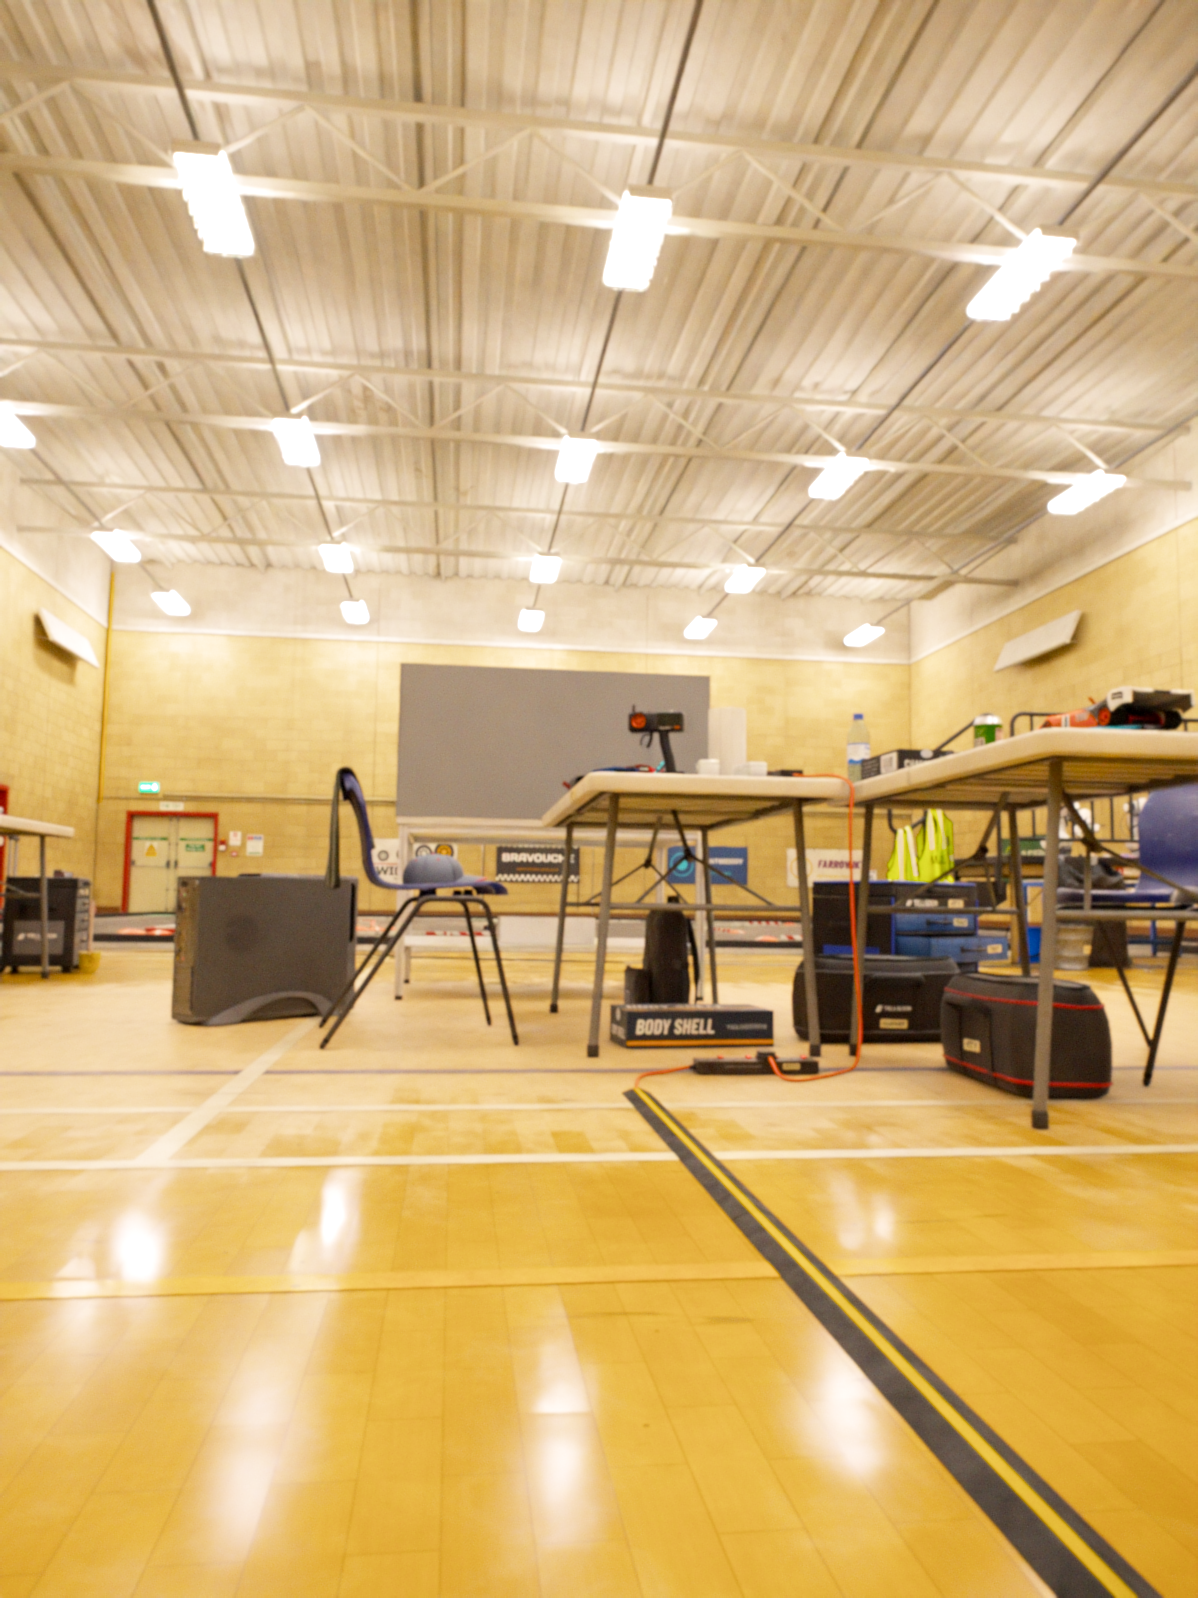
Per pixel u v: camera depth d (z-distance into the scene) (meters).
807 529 19.740
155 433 16.717
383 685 23.363
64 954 5.618
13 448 17.360
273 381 14.924
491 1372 0.956
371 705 23.294
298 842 22.856
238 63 9.262
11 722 17.976
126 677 22.701
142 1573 0.666
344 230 11.560
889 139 10.065
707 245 11.729
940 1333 1.058
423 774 4.494
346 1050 2.956
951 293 12.489
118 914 19.517
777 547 21.632
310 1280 1.176
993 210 10.078
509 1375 0.951
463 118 9.471
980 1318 1.098
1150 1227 1.421
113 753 22.537
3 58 9.180
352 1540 0.703
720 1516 0.737
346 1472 0.786
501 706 4.561
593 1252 1.287
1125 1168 1.742
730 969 6.823
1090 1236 1.378
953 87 9.414
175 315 13.255
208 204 9.145
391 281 12.414
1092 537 17.834
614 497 19.084
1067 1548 0.689
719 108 9.635
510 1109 2.157
